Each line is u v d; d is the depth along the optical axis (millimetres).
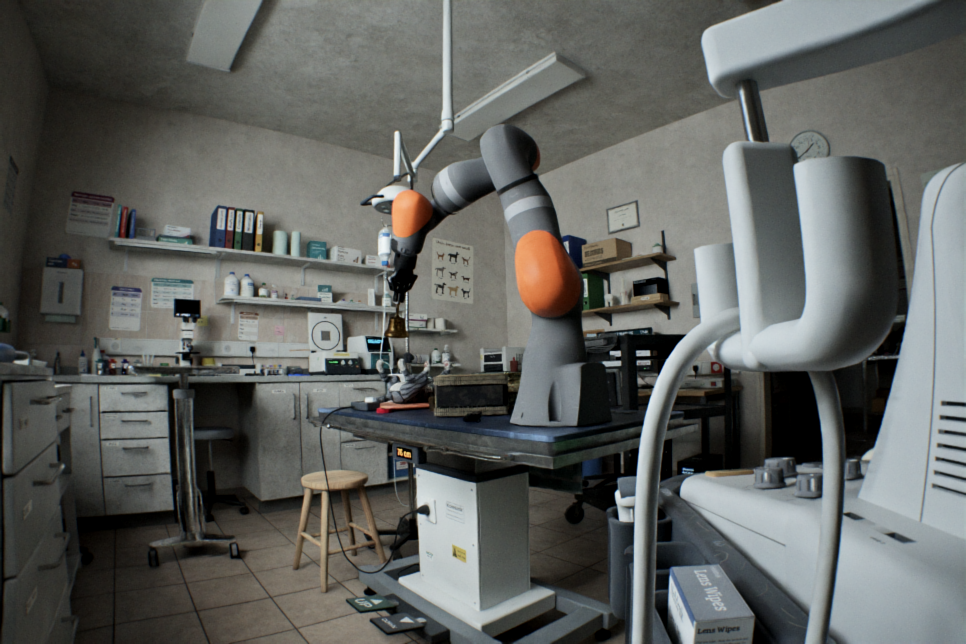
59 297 2471
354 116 3497
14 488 601
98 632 1244
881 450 225
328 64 2805
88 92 2638
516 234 1248
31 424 729
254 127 3488
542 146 4135
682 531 367
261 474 2823
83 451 2162
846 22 95
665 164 3702
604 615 1381
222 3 2038
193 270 3160
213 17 2129
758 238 115
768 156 116
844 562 184
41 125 2454
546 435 987
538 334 1259
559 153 4278
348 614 1600
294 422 2997
